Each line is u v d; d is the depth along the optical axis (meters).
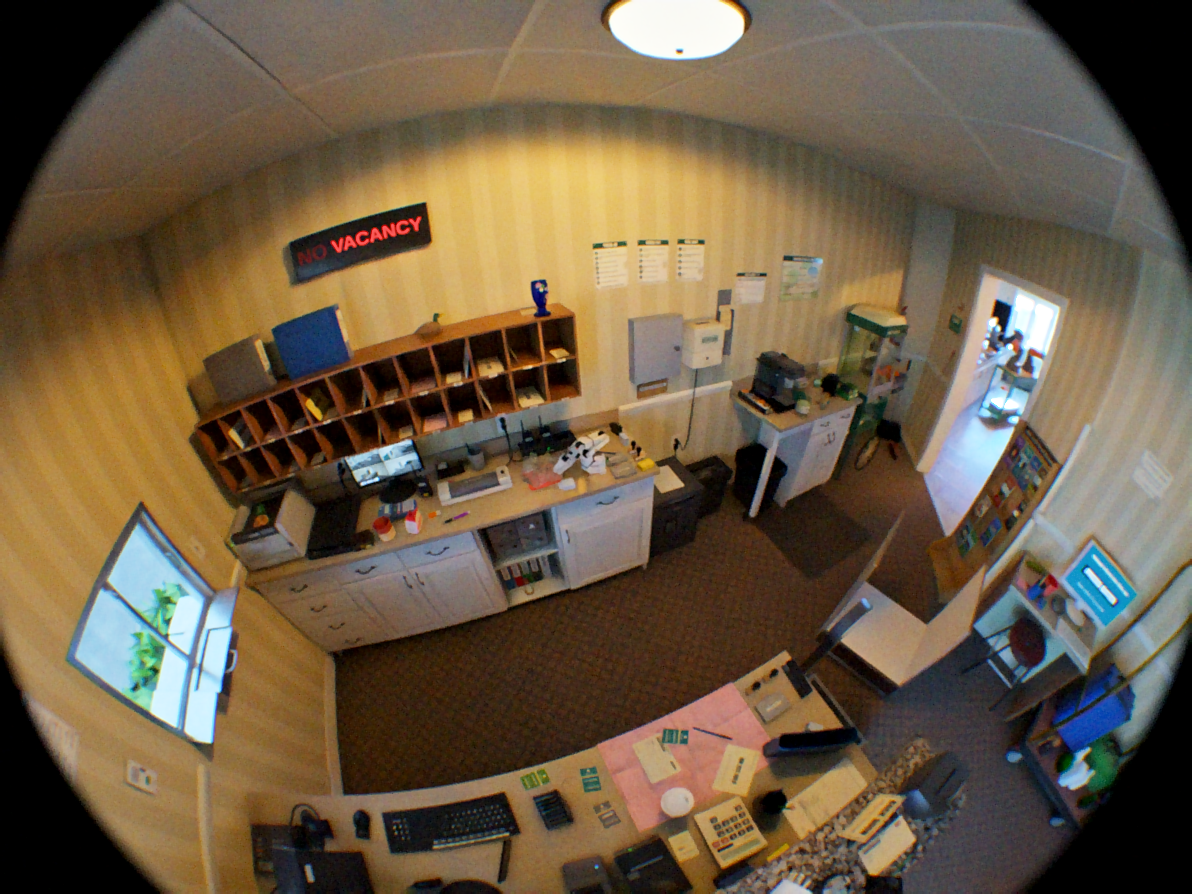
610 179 1.401
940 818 0.303
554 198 1.376
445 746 1.416
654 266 1.721
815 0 0.246
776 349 2.353
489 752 1.412
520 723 1.555
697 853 0.586
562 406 1.985
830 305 2.328
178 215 0.672
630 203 1.497
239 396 1.120
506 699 1.668
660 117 1.274
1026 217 0.954
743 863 0.523
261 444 1.199
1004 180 0.677
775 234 1.842
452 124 1.037
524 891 0.502
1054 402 1.003
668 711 1.578
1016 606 1.169
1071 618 0.681
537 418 1.967
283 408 1.250
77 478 0.362
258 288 1.057
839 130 1.051
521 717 1.584
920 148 0.872
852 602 1.722
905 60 0.317
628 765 0.854
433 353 1.368
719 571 2.290
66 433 0.322
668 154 1.400
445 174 1.155
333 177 0.969
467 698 1.661
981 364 3.168
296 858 0.295
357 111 0.715
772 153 1.525
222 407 1.108
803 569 2.208
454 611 1.876
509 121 1.109
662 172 1.448
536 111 1.115
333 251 1.110
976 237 1.666
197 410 1.119
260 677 1.035
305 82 0.408
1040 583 0.860
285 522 1.289
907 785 0.417
